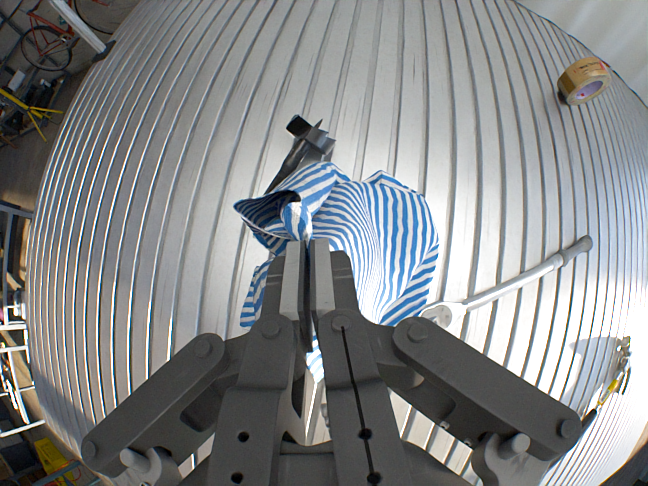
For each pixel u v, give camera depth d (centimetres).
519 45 33.2
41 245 33.4
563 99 31.4
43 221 34.0
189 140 33.7
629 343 22.4
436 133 31.4
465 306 27.1
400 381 6.6
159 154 33.2
